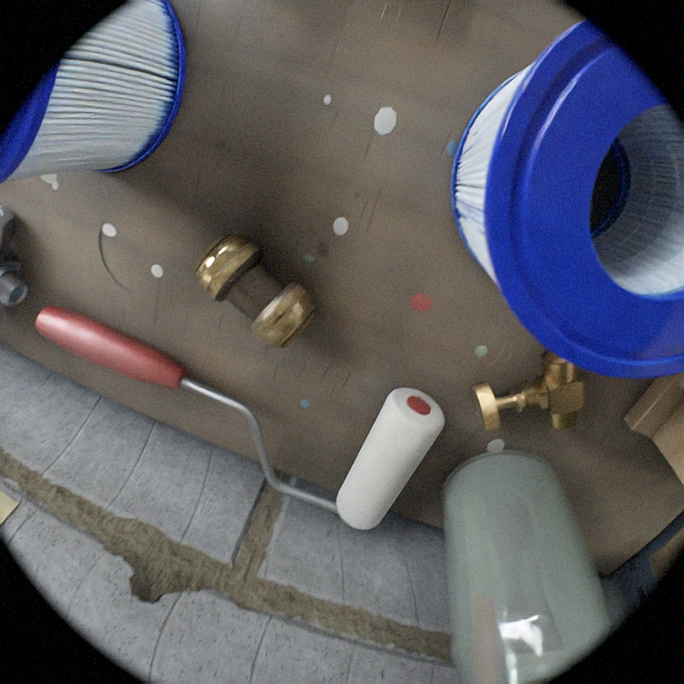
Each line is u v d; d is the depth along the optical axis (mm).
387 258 178
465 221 145
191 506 223
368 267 182
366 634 190
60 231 202
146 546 191
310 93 150
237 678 150
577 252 86
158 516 209
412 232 170
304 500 243
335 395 222
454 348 194
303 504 254
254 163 168
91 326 211
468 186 129
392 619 202
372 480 203
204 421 252
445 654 191
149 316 219
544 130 75
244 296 166
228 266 158
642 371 97
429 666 182
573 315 93
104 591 162
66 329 206
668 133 94
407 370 205
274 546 220
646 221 124
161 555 190
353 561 229
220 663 154
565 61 68
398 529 262
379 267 181
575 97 71
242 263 160
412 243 173
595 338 95
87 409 255
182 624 164
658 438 179
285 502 251
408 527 266
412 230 170
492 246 89
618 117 70
